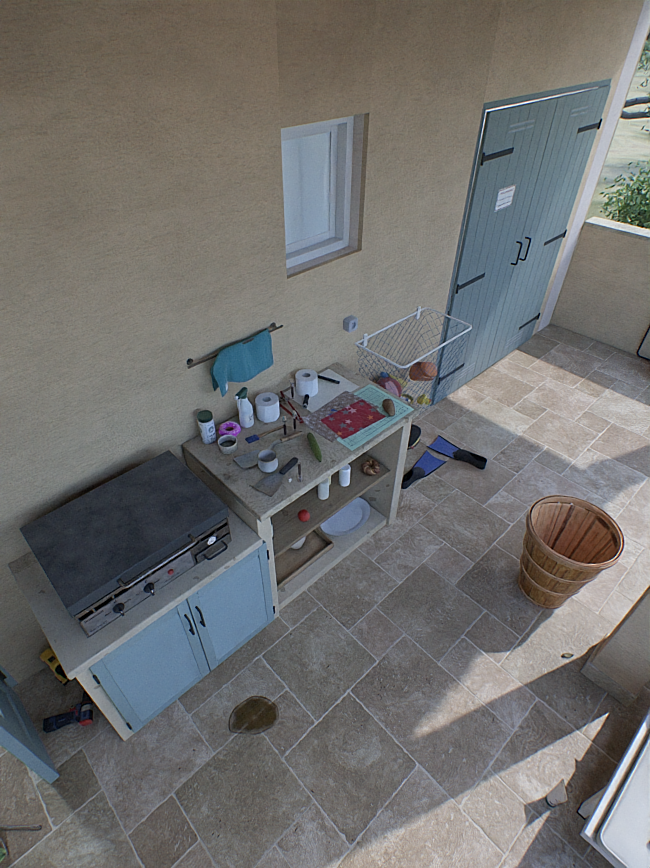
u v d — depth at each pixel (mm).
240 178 1873
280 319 2376
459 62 2356
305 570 2766
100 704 1919
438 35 2188
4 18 1223
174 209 1757
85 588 1641
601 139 3771
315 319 2546
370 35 1954
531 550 2443
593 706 2262
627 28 3248
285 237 2360
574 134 3391
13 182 1399
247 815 1973
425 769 2086
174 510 1892
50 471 1928
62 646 1735
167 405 2163
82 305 1700
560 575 2357
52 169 1447
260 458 2176
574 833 1912
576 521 2590
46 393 1764
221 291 2064
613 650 2176
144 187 1650
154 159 1628
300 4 1706
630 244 4139
